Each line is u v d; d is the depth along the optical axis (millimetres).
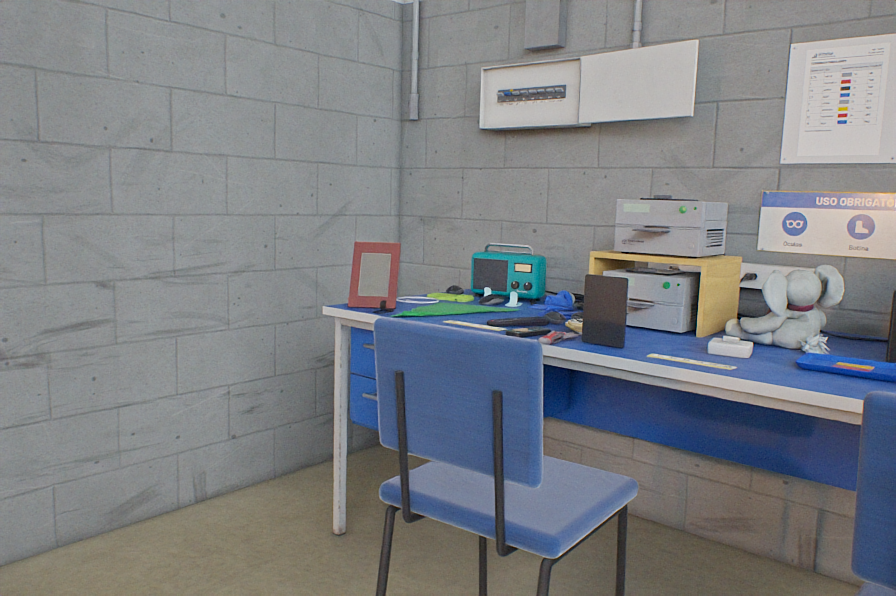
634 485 1661
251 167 2624
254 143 2622
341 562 2215
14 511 2143
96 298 2256
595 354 1695
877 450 1003
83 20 2138
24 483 2156
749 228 2282
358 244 2336
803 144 2161
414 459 3104
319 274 2916
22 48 2026
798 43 2147
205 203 2501
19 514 2154
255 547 2292
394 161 3162
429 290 3143
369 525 2470
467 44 2907
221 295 2588
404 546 2329
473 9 2875
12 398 2105
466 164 2960
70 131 2145
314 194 2852
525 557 2282
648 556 2314
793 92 2167
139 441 2415
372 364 2247
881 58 2018
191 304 2503
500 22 2800
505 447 1357
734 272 2083
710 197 2350
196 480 2594
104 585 2046
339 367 2311
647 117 2317
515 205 2827
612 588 2115
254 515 2519
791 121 2177
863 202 2075
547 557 1379
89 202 2208
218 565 2175
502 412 1344
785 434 2145
